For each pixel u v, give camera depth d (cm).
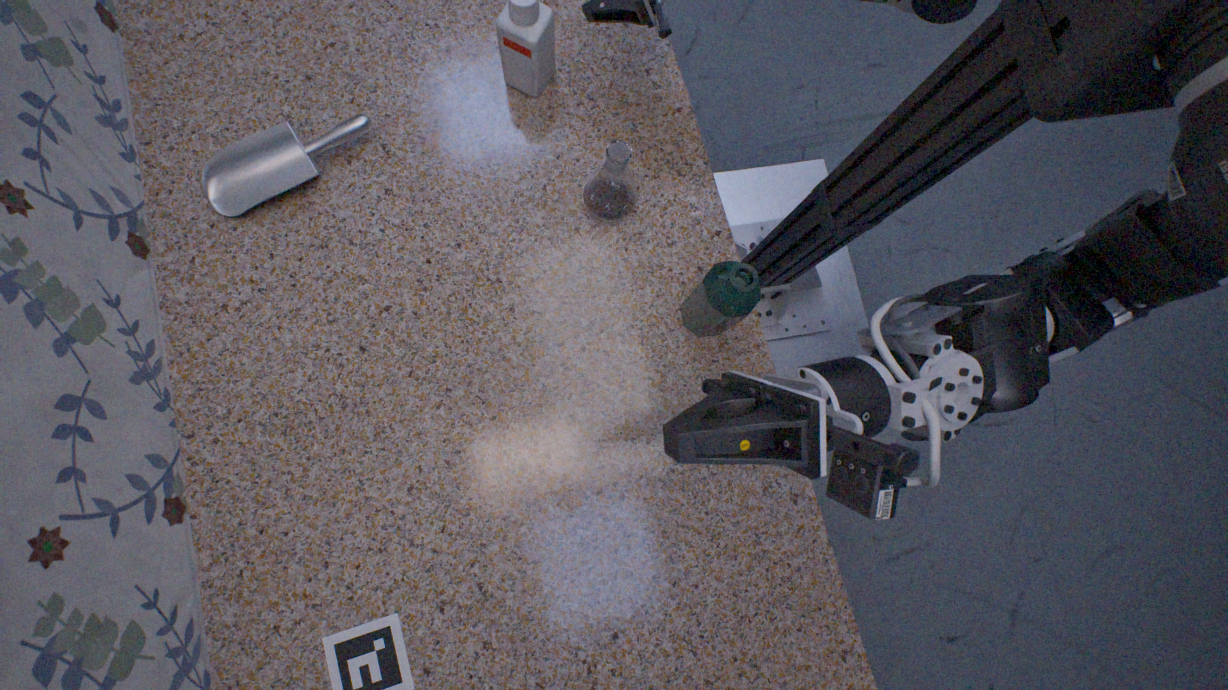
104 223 56.5
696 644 60.5
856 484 35.6
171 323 61.4
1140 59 28.1
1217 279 30.7
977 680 132.0
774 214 97.4
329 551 58.7
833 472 37.5
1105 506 143.3
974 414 37.6
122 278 57.0
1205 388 152.4
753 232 95.3
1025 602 136.6
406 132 68.3
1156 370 152.0
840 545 134.8
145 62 66.7
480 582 59.6
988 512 140.0
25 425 42.7
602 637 59.7
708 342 67.0
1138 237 32.9
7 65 49.4
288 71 68.2
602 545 61.5
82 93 58.0
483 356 64.1
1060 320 39.0
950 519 138.7
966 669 132.3
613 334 66.0
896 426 32.6
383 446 61.2
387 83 69.2
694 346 66.7
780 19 161.4
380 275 64.7
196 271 62.7
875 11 165.1
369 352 62.9
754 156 152.3
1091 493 143.6
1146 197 38.4
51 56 54.9
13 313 44.0
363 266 64.7
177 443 59.0
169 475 56.7
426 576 59.2
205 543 57.7
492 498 61.3
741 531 63.2
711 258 69.1
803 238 69.7
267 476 59.5
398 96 69.0
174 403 59.9
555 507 61.7
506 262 66.4
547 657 58.8
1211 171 25.8
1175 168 27.6
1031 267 39.6
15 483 40.8
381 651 57.4
